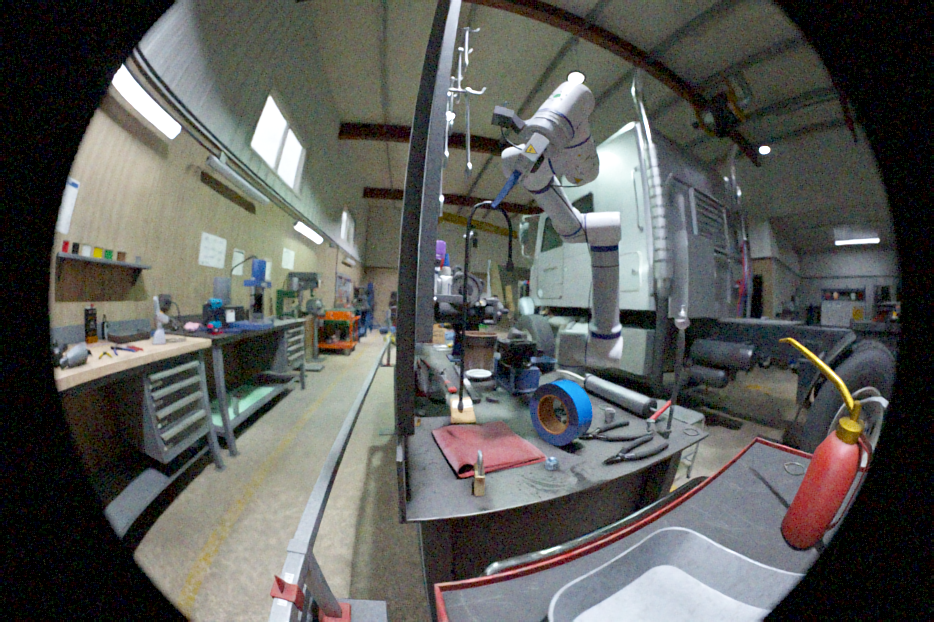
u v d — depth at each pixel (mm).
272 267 3120
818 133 1615
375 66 3508
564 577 137
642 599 88
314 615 197
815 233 3462
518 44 3065
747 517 126
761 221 4197
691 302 1909
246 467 1215
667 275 1979
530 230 12933
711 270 2012
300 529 251
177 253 1300
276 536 776
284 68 2125
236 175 1798
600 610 90
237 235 2198
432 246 303
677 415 1367
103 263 464
